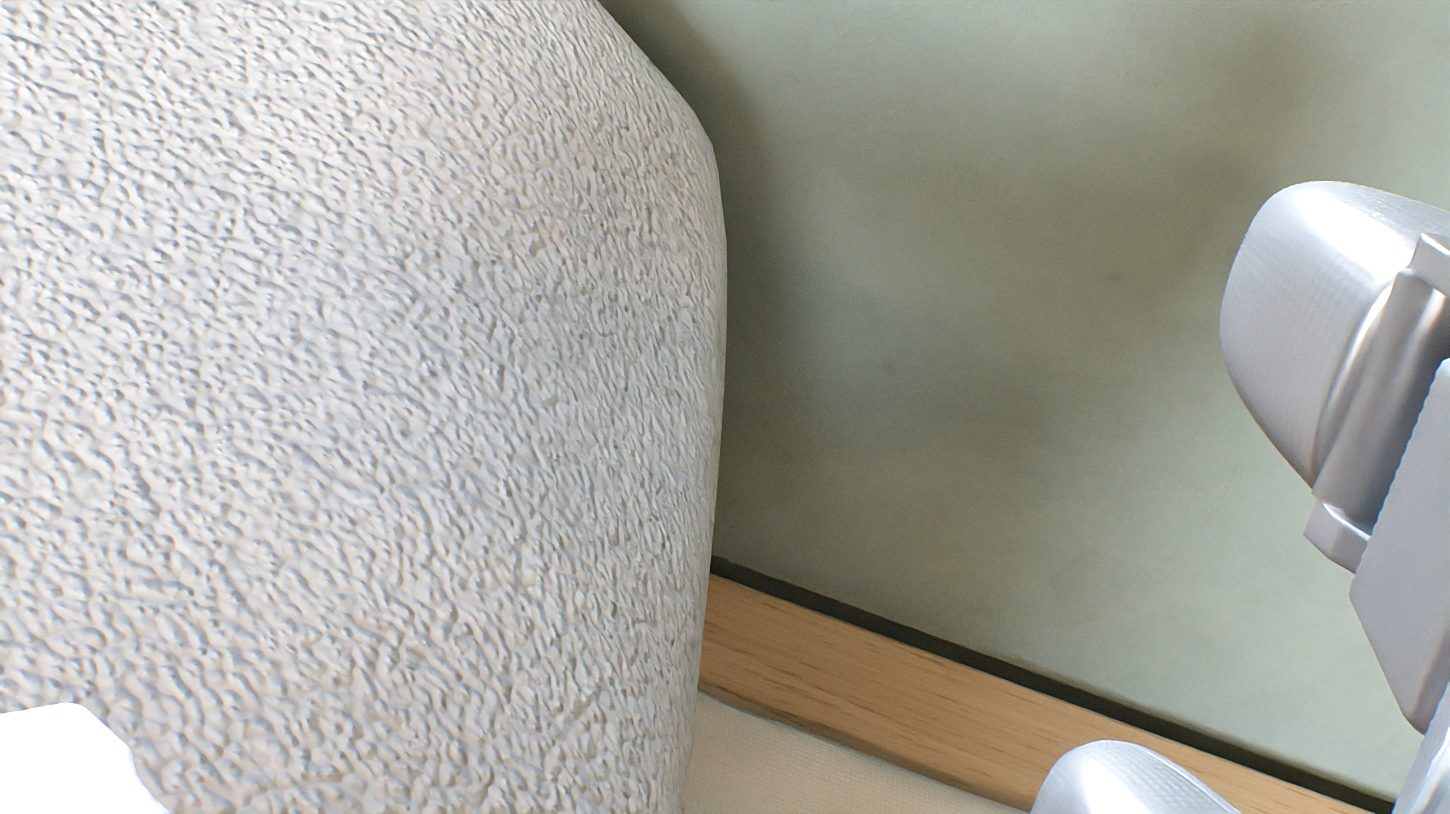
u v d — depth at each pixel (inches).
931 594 27.41
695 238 17.86
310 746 12.16
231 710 12.03
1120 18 22.16
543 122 16.47
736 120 22.94
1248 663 28.22
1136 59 22.47
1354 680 28.42
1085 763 9.45
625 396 15.91
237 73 15.08
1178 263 24.13
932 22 22.19
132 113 14.47
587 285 16.02
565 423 14.98
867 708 25.74
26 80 14.25
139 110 14.51
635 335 16.42
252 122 14.85
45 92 14.26
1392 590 6.96
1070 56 22.45
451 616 13.25
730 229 23.83
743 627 25.60
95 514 12.45
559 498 14.54
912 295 24.41
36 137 14.00
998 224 23.79
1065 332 24.75
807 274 24.22
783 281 24.28
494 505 13.96
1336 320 8.03
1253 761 29.44
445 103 15.77
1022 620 27.71
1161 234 23.88
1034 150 23.18
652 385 16.38
